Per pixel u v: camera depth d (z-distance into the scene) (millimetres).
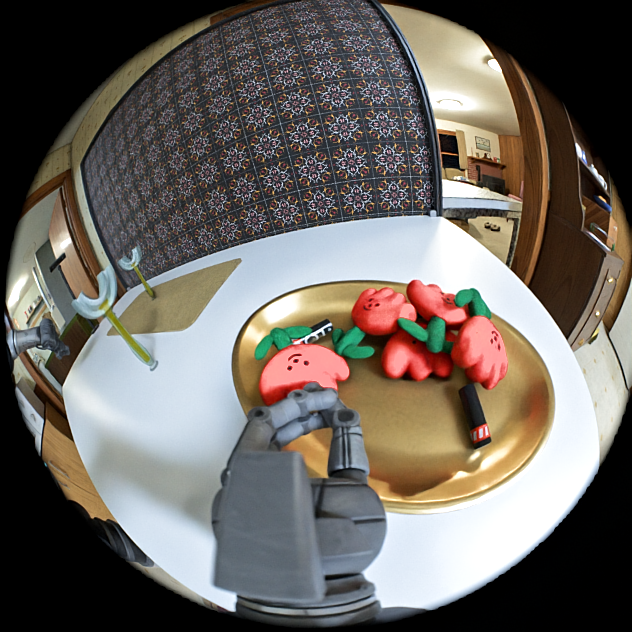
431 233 351
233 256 488
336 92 256
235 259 449
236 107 275
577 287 305
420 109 253
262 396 126
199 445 124
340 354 162
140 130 230
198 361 208
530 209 480
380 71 189
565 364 81
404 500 63
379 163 382
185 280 448
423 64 598
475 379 98
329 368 145
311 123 323
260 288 308
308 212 490
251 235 544
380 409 130
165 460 108
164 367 210
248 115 298
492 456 69
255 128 328
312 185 439
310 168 408
